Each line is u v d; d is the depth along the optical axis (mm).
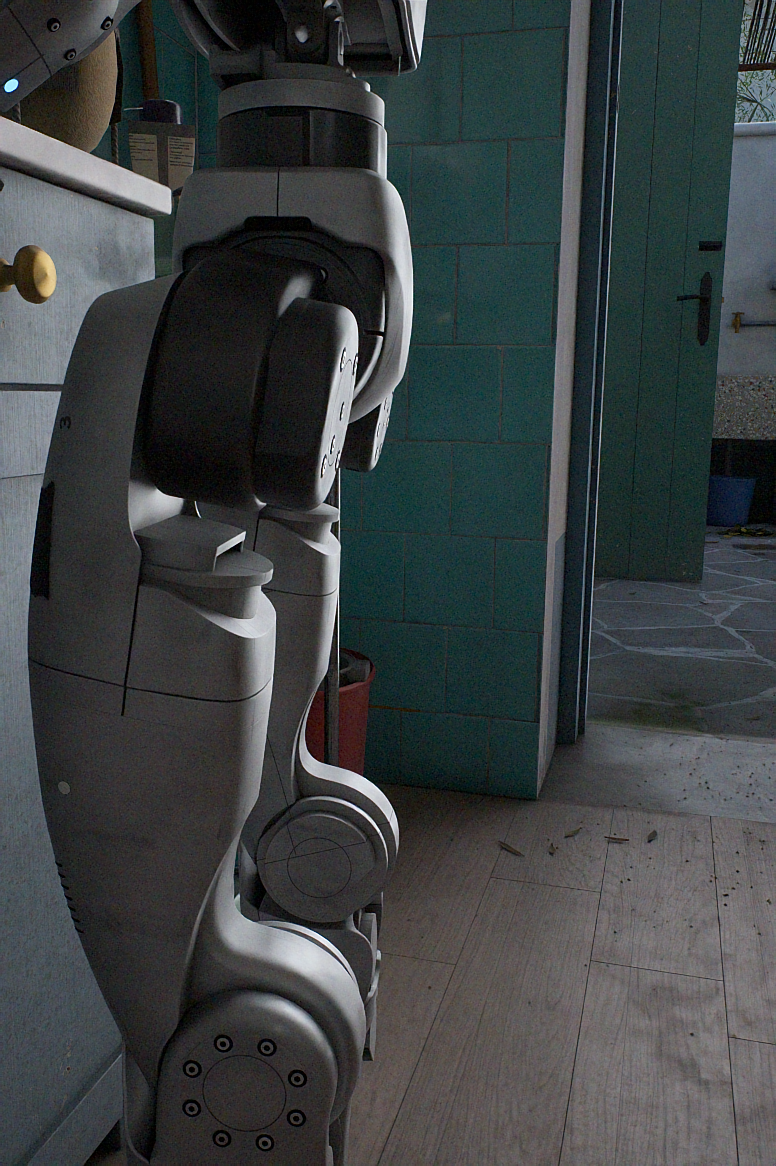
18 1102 719
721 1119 963
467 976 1194
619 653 2730
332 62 513
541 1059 1046
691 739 2044
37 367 674
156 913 449
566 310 1701
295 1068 455
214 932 473
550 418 1610
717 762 1916
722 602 3448
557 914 1341
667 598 3502
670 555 3814
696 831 1607
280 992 471
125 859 444
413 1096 987
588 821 1638
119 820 440
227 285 409
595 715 2188
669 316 3667
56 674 427
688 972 1210
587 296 1861
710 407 3708
